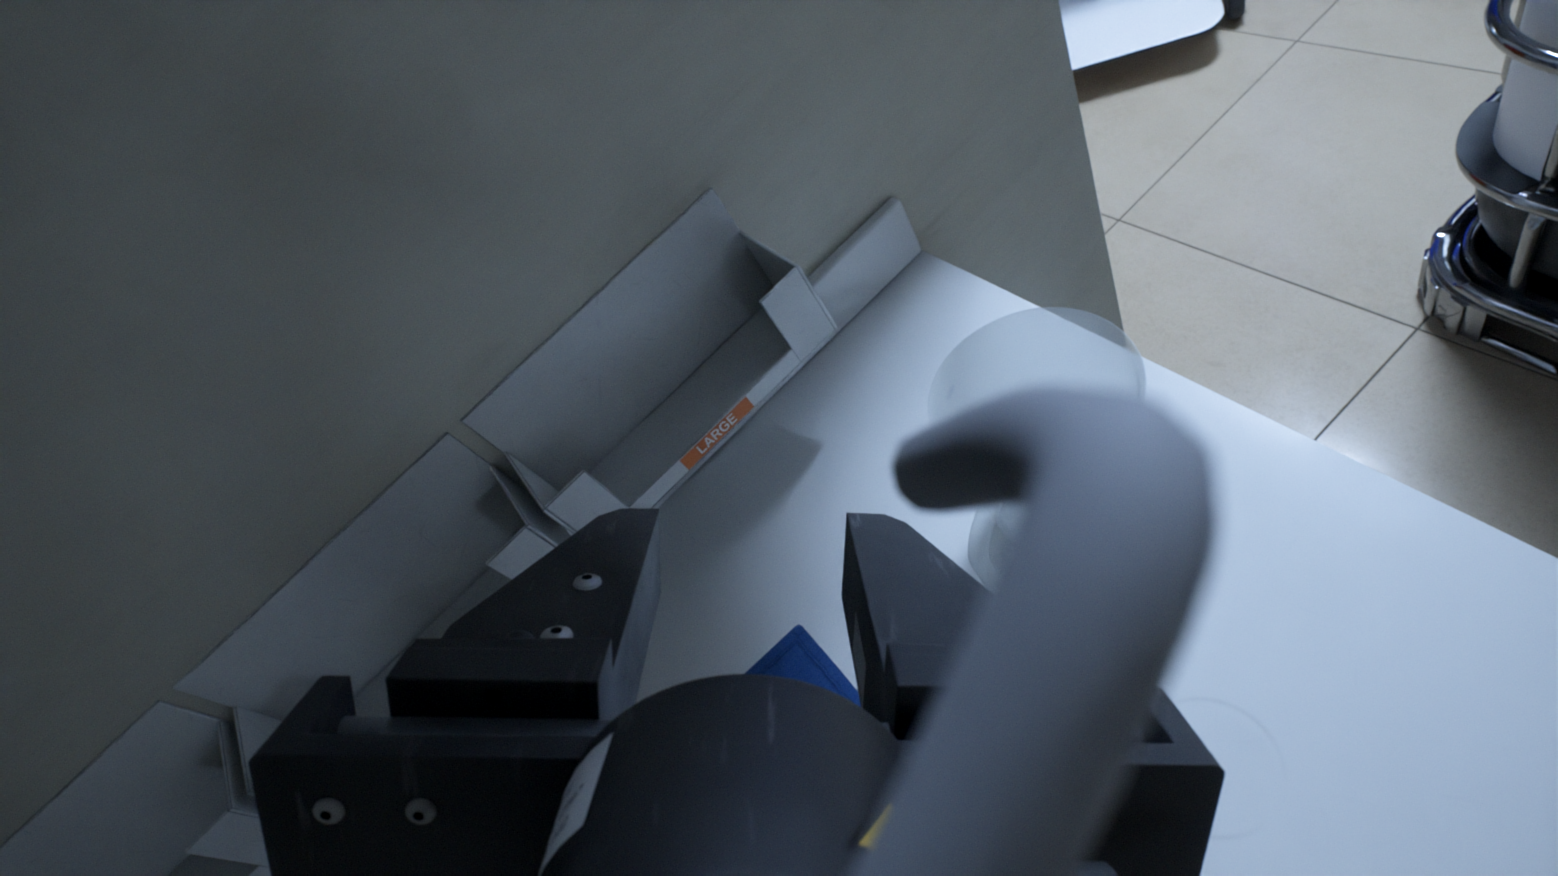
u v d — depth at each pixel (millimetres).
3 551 471
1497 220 1189
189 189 439
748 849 91
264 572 566
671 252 624
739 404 628
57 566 491
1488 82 1587
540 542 583
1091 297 993
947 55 688
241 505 535
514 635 147
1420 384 1338
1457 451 1261
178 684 566
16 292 419
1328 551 483
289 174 462
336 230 489
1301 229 1587
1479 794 398
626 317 629
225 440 510
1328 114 1708
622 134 561
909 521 616
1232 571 500
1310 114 1727
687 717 114
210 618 560
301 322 502
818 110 642
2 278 413
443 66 480
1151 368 599
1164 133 1874
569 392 633
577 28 512
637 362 655
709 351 692
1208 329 1556
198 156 435
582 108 537
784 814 96
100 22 389
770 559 651
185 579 537
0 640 492
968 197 786
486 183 525
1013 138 782
